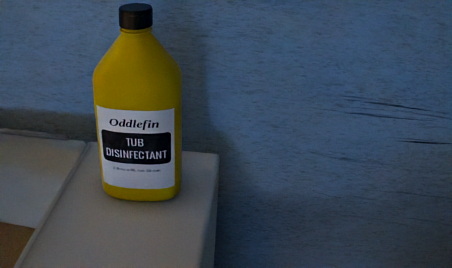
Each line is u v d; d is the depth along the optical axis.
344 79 0.753
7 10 0.759
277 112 0.797
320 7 0.701
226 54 0.757
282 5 0.707
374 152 0.812
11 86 0.832
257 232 0.931
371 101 0.766
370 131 0.793
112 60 0.537
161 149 0.584
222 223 0.929
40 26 0.768
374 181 0.842
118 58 0.534
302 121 0.800
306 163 0.839
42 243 0.543
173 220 0.596
